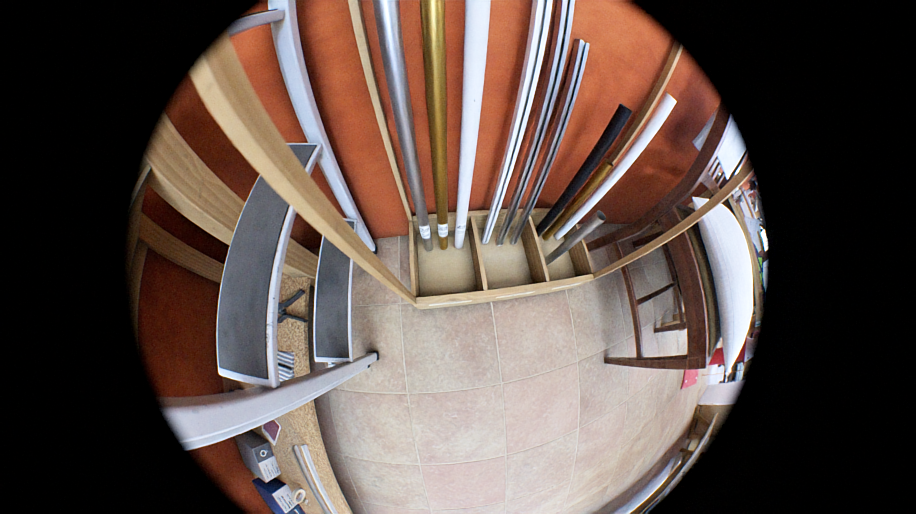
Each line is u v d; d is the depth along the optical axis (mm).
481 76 158
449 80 212
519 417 463
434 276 588
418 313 596
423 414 477
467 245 624
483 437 441
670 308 545
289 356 345
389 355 547
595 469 300
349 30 96
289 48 64
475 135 249
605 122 247
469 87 174
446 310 599
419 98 240
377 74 183
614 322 558
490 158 388
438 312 597
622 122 167
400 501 310
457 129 311
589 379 488
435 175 326
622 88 150
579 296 604
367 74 164
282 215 167
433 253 615
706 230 130
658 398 374
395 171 365
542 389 494
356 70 167
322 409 460
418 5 80
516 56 162
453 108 265
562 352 536
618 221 700
